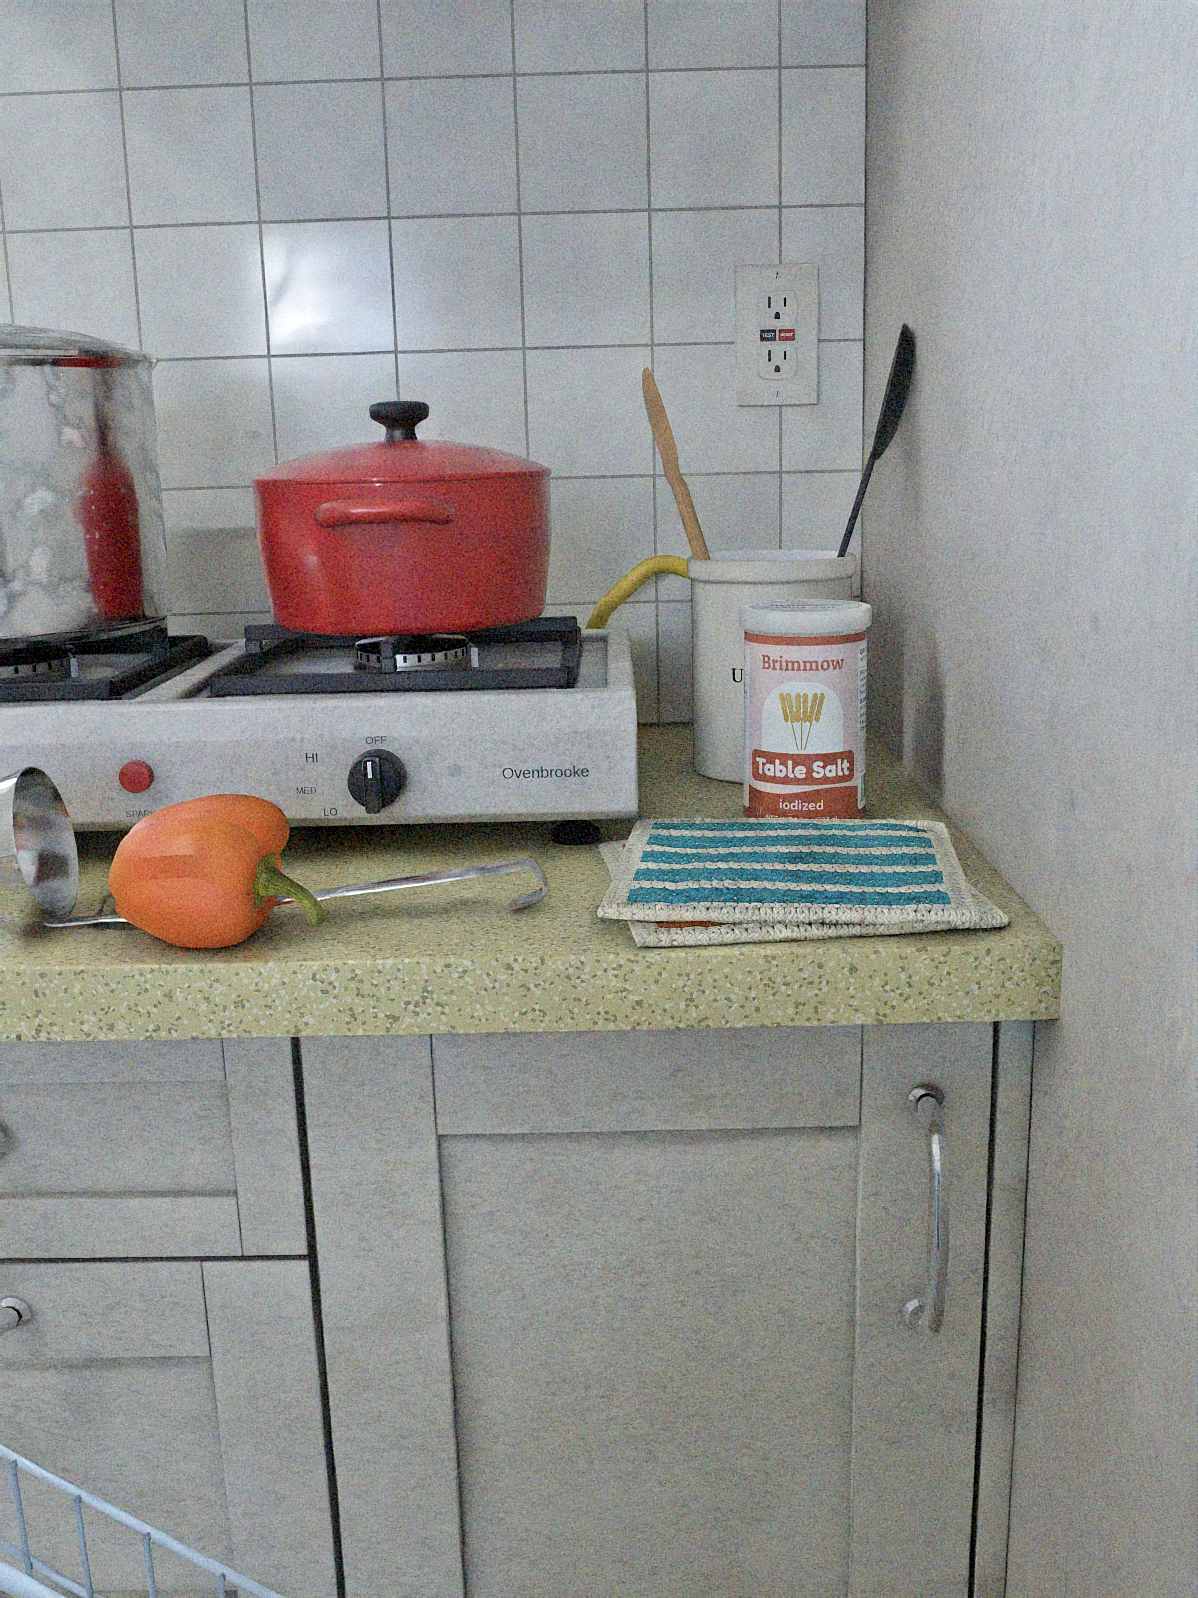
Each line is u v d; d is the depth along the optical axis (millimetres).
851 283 1248
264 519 983
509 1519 871
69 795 902
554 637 1163
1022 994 743
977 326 875
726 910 757
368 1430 848
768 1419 854
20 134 1224
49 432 941
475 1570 879
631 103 1217
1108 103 635
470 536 954
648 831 910
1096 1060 688
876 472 1224
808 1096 799
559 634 1163
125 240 1243
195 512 1295
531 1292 836
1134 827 630
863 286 1256
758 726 953
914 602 1083
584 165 1228
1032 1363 807
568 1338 843
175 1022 749
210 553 1303
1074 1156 725
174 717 900
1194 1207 571
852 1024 747
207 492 1291
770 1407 852
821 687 931
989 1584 871
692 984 742
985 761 885
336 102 1218
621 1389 850
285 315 1257
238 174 1231
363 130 1222
